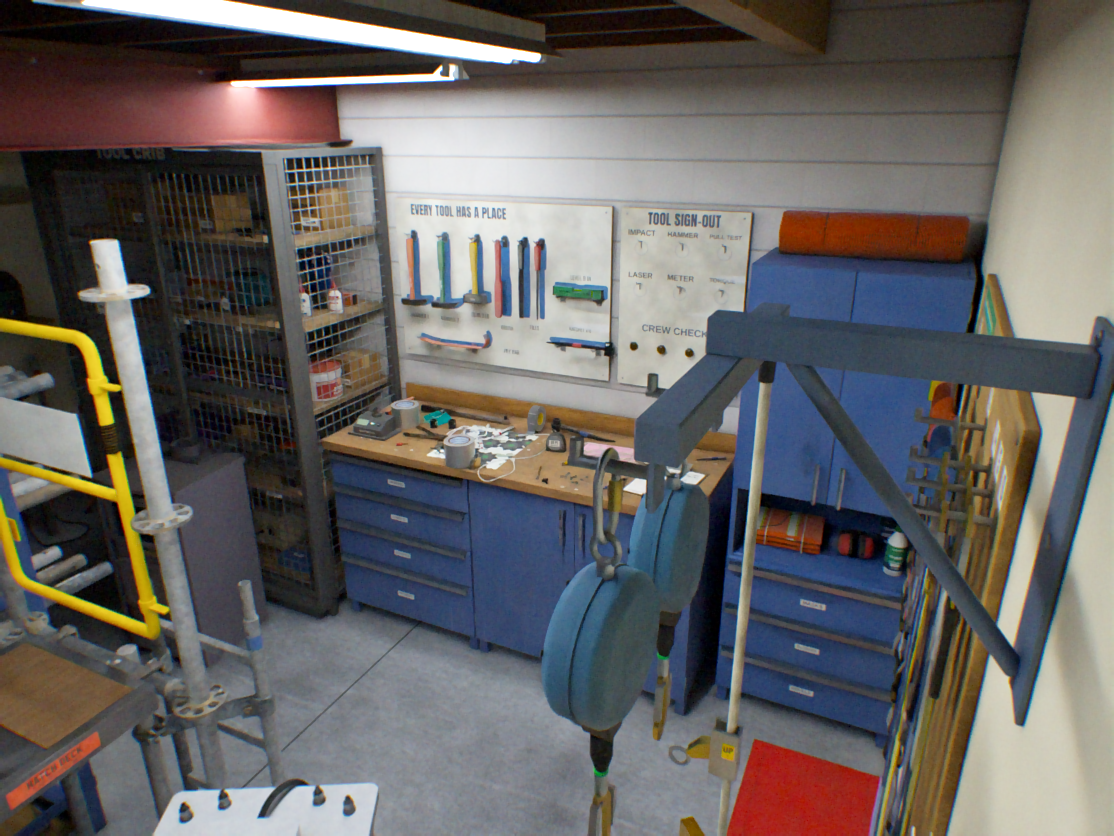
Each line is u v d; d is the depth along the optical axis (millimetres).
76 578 2513
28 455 1810
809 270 2440
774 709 3099
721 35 2409
